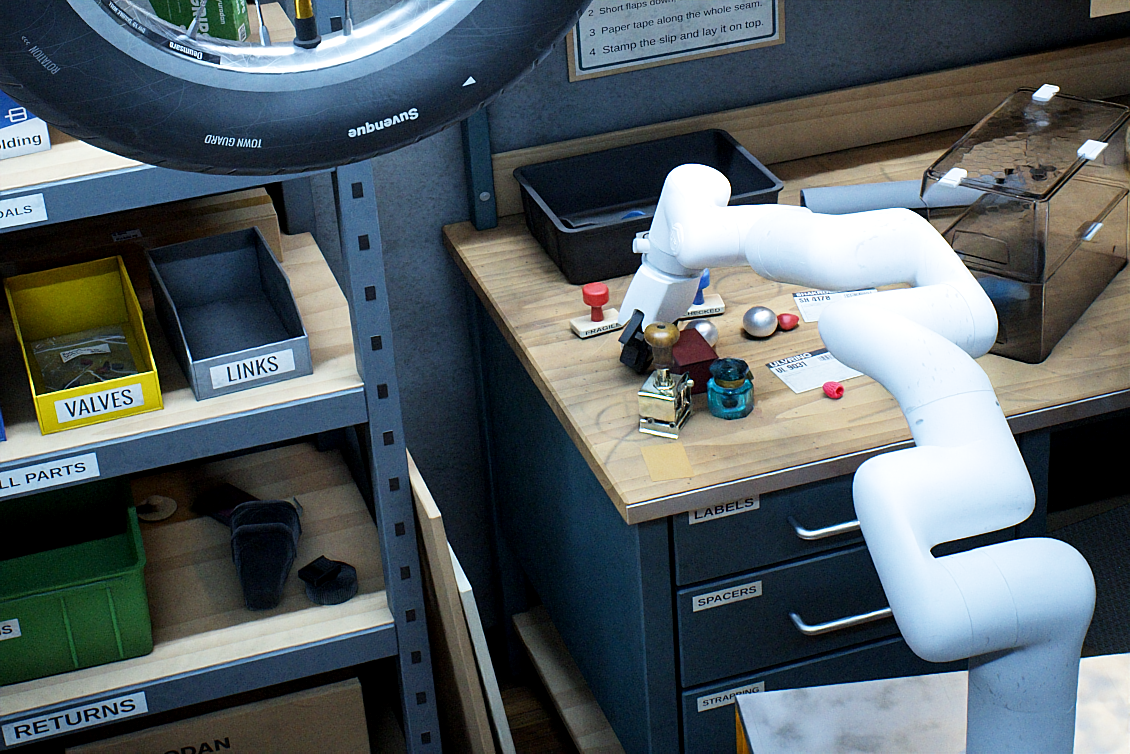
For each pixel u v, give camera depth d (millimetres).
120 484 2762
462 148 2899
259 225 2717
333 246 2906
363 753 2778
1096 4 2828
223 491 2886
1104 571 3089
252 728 2709
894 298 2013
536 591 2985
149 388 2423
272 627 2628
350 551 2762
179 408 2440
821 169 3012
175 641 2616
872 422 2413
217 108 887
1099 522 3197
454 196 2928
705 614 2443
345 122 903
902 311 1999
